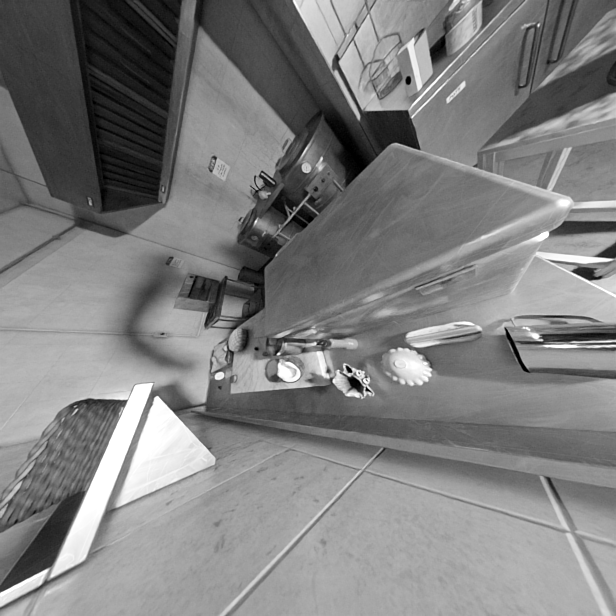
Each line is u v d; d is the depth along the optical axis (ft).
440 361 1.037
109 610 0.401
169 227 8.024
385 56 2.835
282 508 0.630
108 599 0.424
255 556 0.472
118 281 6.547
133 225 7.673
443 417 0.948
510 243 0.443
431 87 2.301
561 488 0.531
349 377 1.215
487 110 2.627
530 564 0.364
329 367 1.657
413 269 0.542
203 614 0.367
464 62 2.164
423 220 0.566
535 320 0.818
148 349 5.863
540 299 0.827
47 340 4.590
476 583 0.347
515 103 2.599
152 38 3.411
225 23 3.723
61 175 3.772
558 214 0.365
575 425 0.664
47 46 2.432
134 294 6.627
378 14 2.585
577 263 2.100
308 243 1.122
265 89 4.647
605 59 1.026
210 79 4.366
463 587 0.345
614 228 2.208
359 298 0.688
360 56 2.912
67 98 2.859
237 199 7.282
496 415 0.814
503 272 0.617
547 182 2.090
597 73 1.032
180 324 7.043
